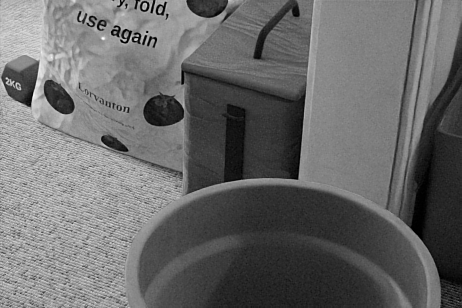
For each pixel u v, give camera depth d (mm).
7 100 1999
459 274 1624
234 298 1371
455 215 1576
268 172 1638
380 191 1548
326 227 1320
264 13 1741
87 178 1816
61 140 1902
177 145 1829
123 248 1675
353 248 1314
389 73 1450
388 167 1523
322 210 1310
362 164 1539
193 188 1716
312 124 1541
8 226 1708
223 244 1325
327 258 1327
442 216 1587
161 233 1248
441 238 1606
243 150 1638
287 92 1556
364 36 1439
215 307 1366
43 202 1760
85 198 1772
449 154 1532
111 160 1860
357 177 1553
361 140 1520
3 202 1756
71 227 1711
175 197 1783
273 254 1344
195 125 1653
